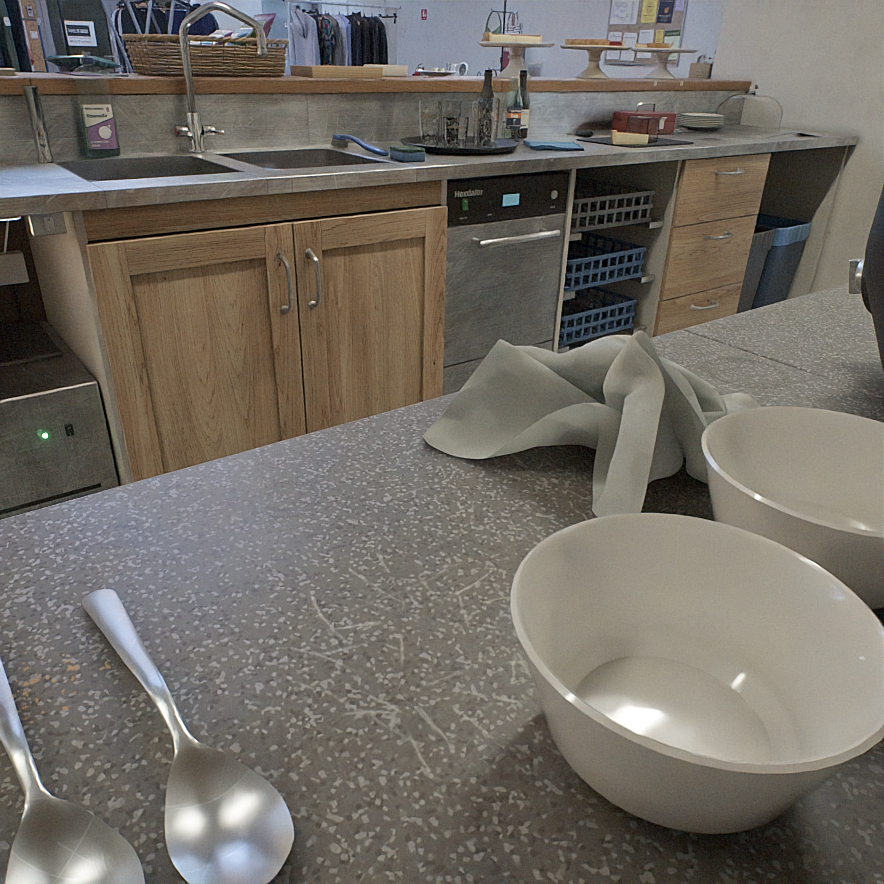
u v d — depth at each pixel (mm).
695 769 217
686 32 8335
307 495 462
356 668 333
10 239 1952
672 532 329
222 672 329
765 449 437
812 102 3106
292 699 316
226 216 1625
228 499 456
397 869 251
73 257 1550
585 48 2815
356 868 251
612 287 2813
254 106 2074
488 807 273
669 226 2547
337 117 2230
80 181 1517
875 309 599
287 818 259
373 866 252
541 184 2135
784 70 3164
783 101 3201
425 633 354
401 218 1871
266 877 240
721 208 2650
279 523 434
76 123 1836
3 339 1844
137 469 1711
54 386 1626
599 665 327
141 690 319
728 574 323
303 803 273
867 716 245
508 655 343
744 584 319
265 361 1808
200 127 1952
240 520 436
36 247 1909
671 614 334
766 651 312
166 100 1935
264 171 1705
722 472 365
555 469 499
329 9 12066
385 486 474
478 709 314
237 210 1635
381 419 561
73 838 254
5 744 272
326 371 1916
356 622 360
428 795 277
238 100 2042
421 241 1944
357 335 1940
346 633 353
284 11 11813
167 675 327
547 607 307
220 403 1780
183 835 256
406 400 2128
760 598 315
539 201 2155
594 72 2916
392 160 1936
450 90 2400
